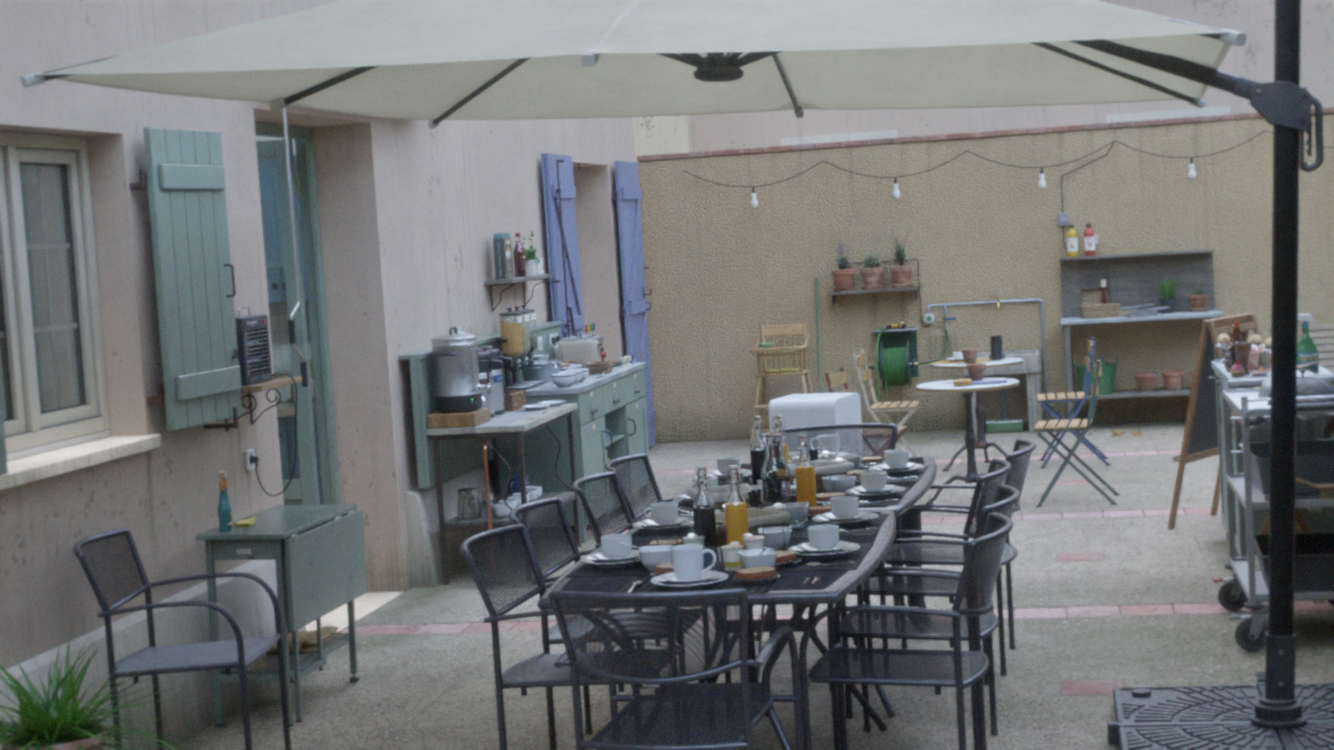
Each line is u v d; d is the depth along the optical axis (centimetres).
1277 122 613.6
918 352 1600.9
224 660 647.6
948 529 1099.1
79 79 561.7
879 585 708.1
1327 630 786.9
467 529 1020.4
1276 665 628.4
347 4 580.6
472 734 708.2
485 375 1053.0
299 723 741.2
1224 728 630.7
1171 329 1562.7
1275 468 624.3
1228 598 833.9
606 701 745.5
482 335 1170.1
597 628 550.4
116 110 721.3
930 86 769.1
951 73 756.2
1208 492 1174.4
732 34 521.0
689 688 574.1
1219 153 1544.7
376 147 1000.6
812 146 1601.0
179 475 758.3
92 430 721.2
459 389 1018.6
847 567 570.0
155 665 651.3
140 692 697.8
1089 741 646.9
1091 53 670.4
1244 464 749.8
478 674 806.1
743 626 502.3
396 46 546.6
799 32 519.5
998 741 654.1
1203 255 1550.2
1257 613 755.3
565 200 1357.4
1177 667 741.2
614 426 1251.1
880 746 657.4
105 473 699.5
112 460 698.5
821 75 770.7
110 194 728.2
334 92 705.7
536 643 860.6
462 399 1019.3
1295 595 752.7
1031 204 1574.5
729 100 800.7
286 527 744.3
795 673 547.7
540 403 1106.2
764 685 568.4
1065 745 644.0
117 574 704.6
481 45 536.1
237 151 827.9
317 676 821.6
